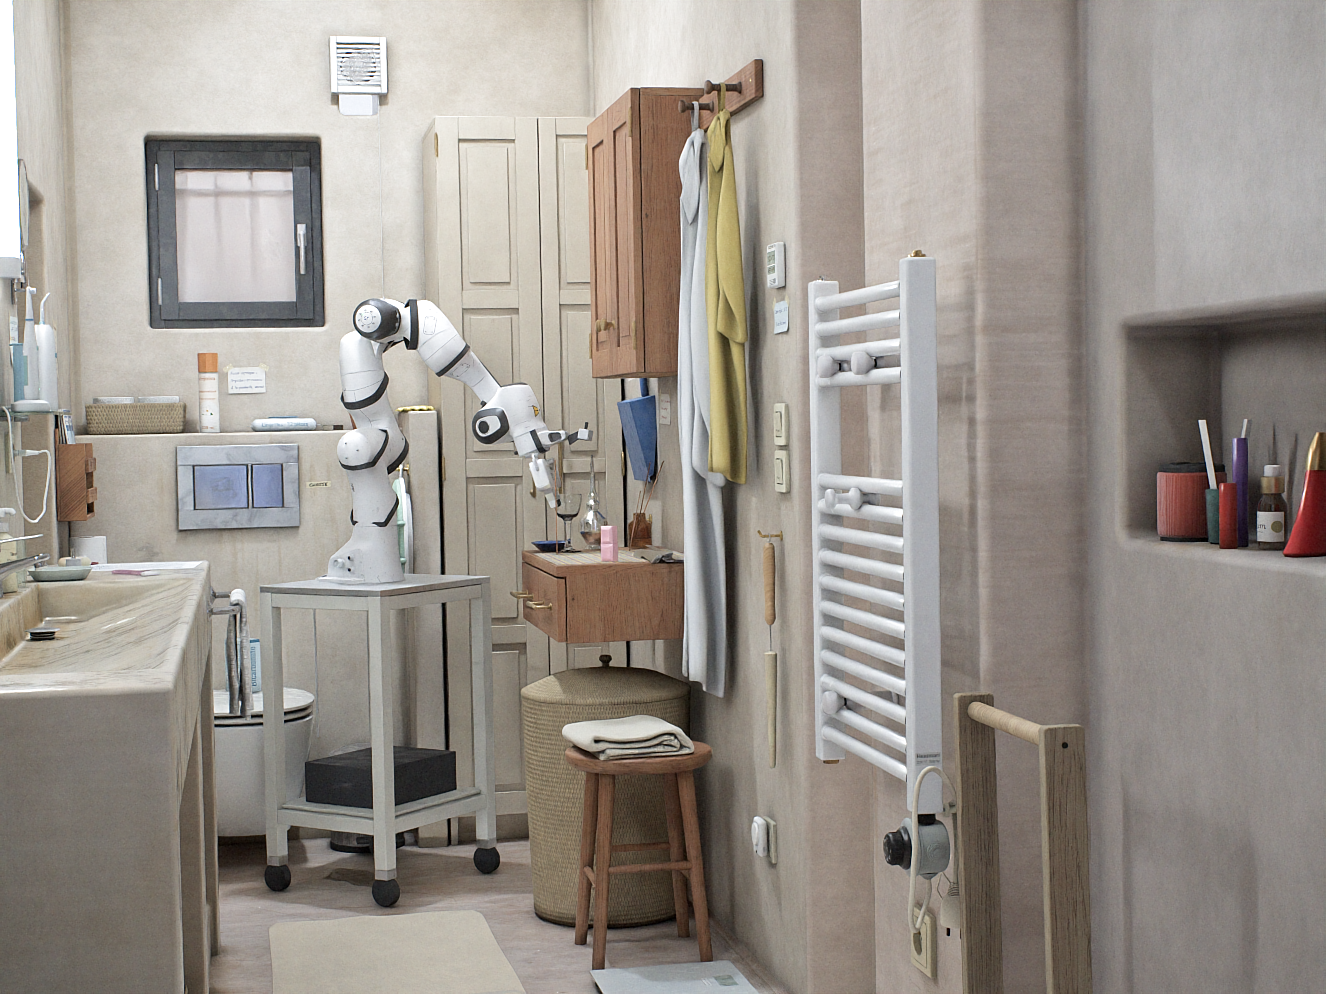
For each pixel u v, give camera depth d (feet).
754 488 13.906
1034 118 8.223
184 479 18.494
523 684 18.505
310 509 18.778
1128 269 7.925
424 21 19.478
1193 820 7.501
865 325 8.793
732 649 14.675
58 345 17.875
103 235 18.962
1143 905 7.946
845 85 12.736
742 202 14.024
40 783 7.610
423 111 19.506
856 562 9.014
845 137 12.748
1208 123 7.237
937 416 8.253
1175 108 7.490
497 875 17.206
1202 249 7.309
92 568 14.219
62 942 7.646
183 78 19.055
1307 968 6.710
